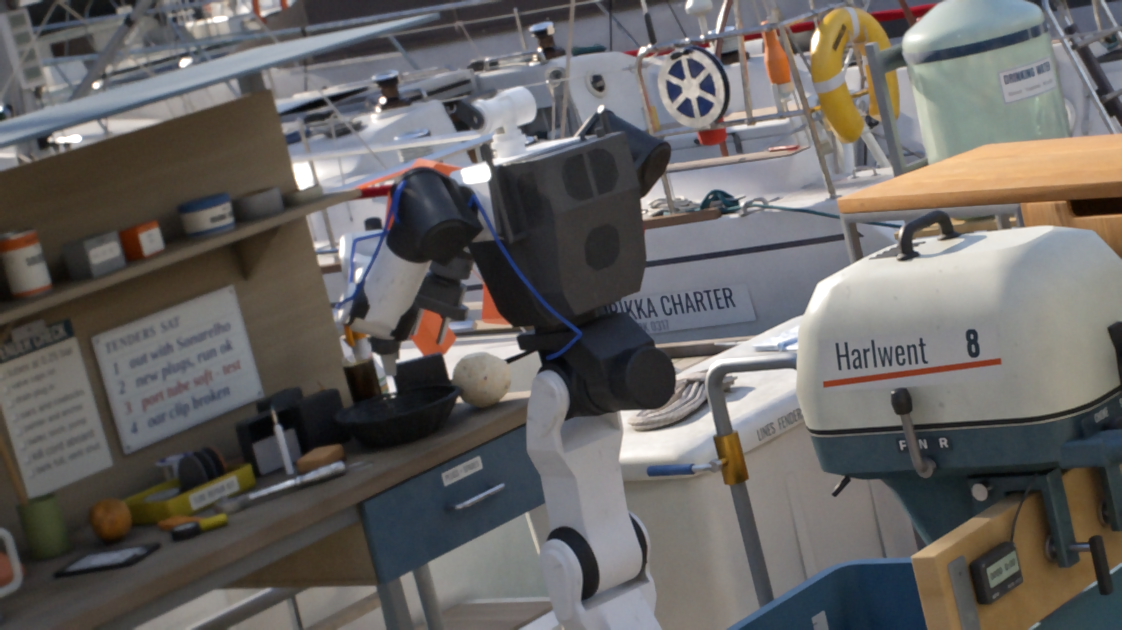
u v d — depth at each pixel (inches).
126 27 582.80
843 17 414.79
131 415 219.50
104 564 198.41
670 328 435.54
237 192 229.61
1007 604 153.09
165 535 204.99
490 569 325.80
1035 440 151.64
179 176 224.92
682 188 447.78
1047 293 150.74
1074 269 152.68
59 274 215.16
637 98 557.00
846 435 158.57
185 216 220.83
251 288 230.26
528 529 330.61
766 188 437.76
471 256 216.82
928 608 149.37
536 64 546.46
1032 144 262.13
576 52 555.27
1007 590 151.57
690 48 418.81
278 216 223.82
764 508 248.41
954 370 153.00
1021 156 256.34
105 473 217.63
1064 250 152.97
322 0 706.94
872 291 156.23
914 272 155.23
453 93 547.90
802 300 423.24
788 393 252.92
